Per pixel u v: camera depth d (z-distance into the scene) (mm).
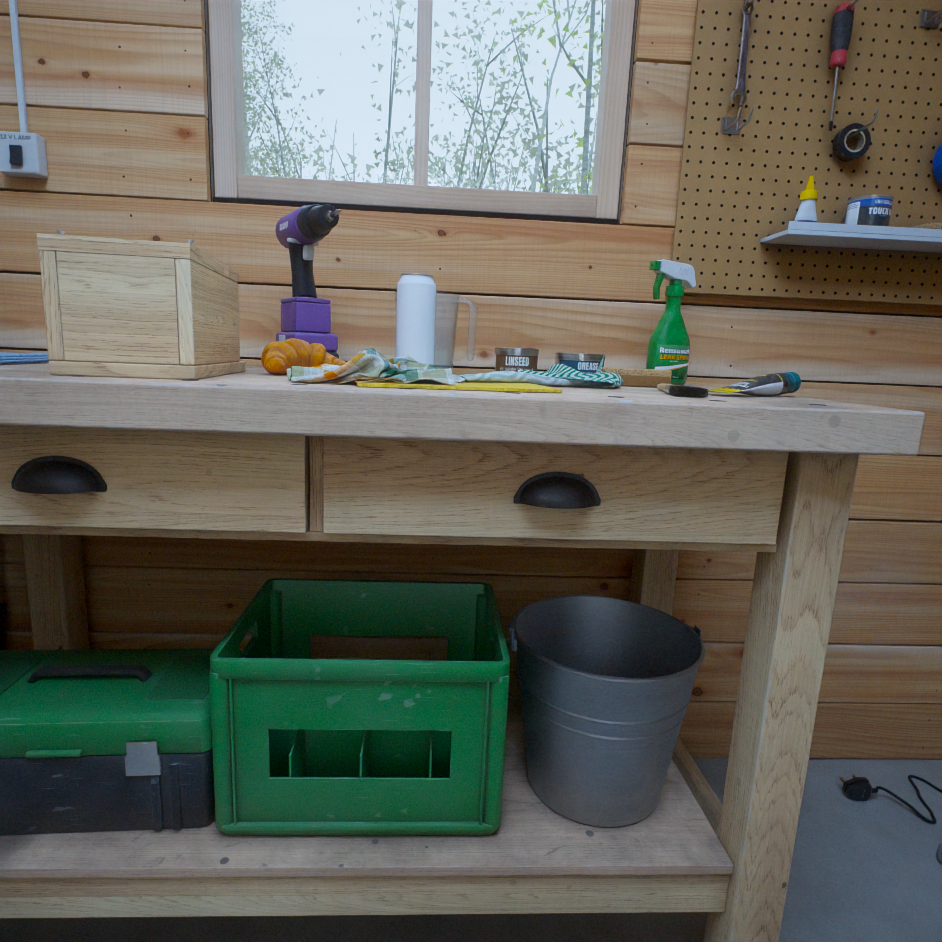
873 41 1146
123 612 1318
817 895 1092
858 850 1198
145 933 970
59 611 1197
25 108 1116
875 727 1462
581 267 1224
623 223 1218
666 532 741
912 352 1291
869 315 1272
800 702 782
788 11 1130
